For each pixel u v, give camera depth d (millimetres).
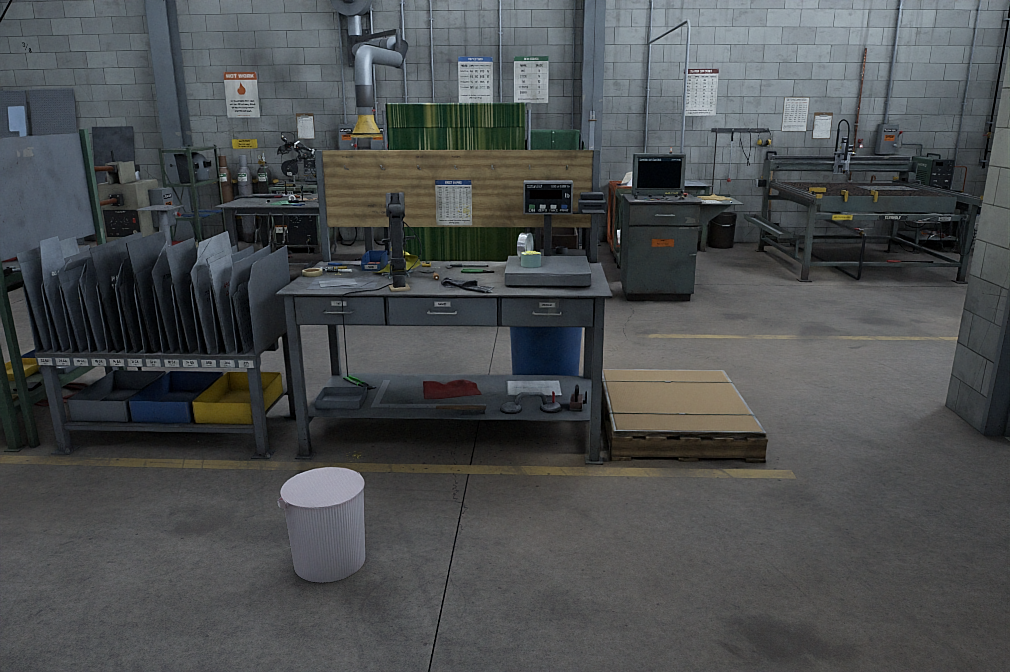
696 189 8859
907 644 2451
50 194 4051
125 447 3906
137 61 9275
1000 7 8658
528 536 3095
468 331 5895
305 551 2759
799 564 2892
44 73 9365
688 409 3980
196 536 3095
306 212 6739
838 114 9111
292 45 9143
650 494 3424
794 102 9086
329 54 9157
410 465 3708
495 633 2524
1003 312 3847
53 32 9208
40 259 3697
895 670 2338
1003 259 3850
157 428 3792
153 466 3698
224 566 2893
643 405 4036
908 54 8865
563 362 4442
